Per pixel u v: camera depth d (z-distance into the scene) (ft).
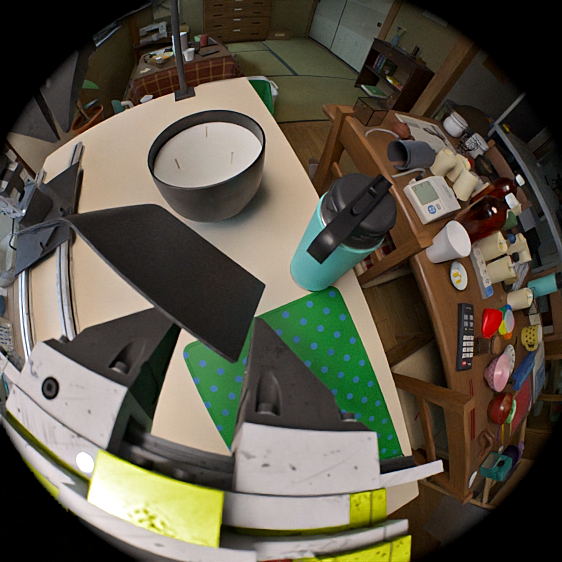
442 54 2.686
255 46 6.166
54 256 1.081
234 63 3.995
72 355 0.168
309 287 1.161
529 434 2.331
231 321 0.356
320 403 0.233
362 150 1.467
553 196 3.099
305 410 0.219
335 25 5.204
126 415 0.164
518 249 1.744
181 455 0.175
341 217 0.551
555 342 2.356
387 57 3.821
